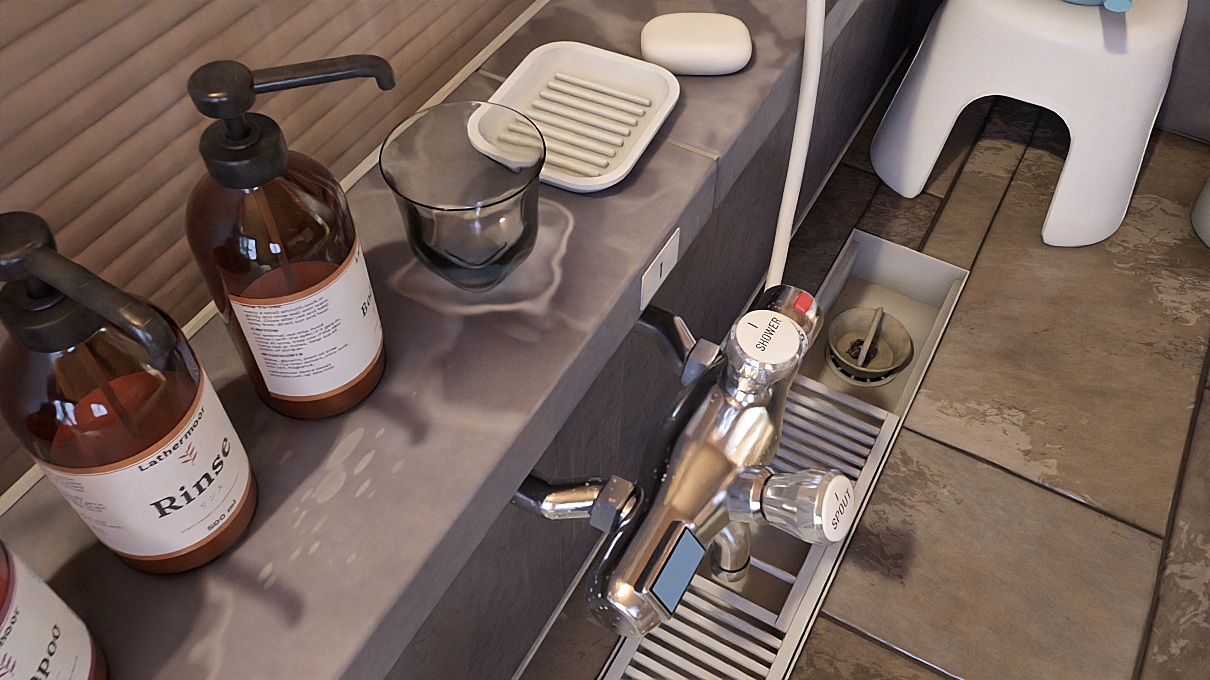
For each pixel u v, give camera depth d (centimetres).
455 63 71.8
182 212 53.6
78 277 33.9
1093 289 127.6
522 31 76.7
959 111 126.7
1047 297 126.7
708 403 65.8
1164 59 117.0
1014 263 130.4
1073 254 131.5
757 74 73.4
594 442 87.9
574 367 57.5
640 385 94.3
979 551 104.2
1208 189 130.6
